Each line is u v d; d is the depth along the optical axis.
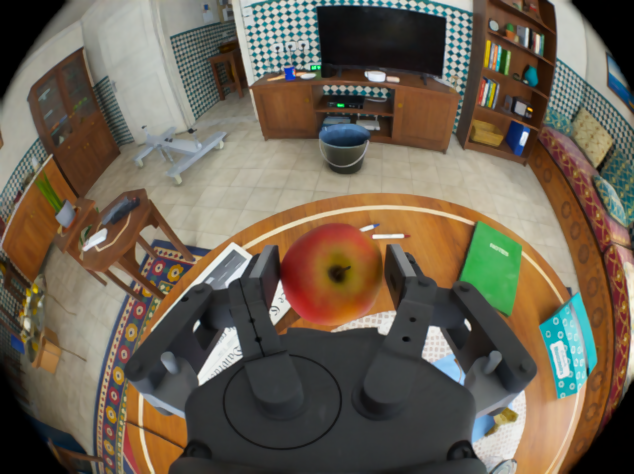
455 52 1.234
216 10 1.983
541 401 0.223
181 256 1.233
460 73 1.367
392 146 1.715
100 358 0.823
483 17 0.756
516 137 1.439
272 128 1.778
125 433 0.561
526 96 1.217
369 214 0.564
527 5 0.424
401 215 0.554
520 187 1.381
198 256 1.224
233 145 1.925
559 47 0.570
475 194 1.355
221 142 1.849
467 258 0.453
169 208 1.510
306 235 0.137
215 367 0.366
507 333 0.061
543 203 1.266
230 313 0.097
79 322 0.951
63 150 1.384
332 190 1.450
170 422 0.290
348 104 1.545
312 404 0.051
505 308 0.370
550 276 0.396
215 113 2.532
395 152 1.663
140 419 0.279
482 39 0.914
